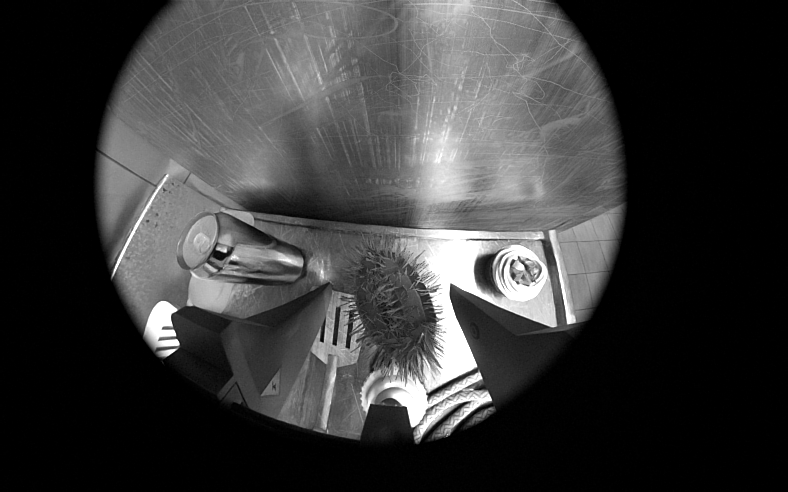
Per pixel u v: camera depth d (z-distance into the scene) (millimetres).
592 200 151
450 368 146
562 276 157
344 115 122
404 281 100
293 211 342
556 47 55
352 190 222
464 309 75
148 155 198
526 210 201
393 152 148
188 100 119
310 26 72
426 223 290
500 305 170
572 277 653
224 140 165
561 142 100
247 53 86
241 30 74
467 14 58
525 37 57
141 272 171
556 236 184
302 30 74
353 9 64
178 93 112
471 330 66
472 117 104
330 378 156
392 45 77
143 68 89
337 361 165
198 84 105
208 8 62
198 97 116
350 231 254
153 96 114
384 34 73
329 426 127
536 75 70
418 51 77
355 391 149
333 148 156
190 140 172
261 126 141
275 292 229
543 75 68
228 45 81
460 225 279
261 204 340
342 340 171
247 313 216
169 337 188
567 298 142
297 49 83
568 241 755
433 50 75
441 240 231
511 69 72
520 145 114
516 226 254
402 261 112
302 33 76
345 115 121
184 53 83
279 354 55
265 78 101
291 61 90
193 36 74
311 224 268
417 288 89
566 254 724
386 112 114
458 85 88
